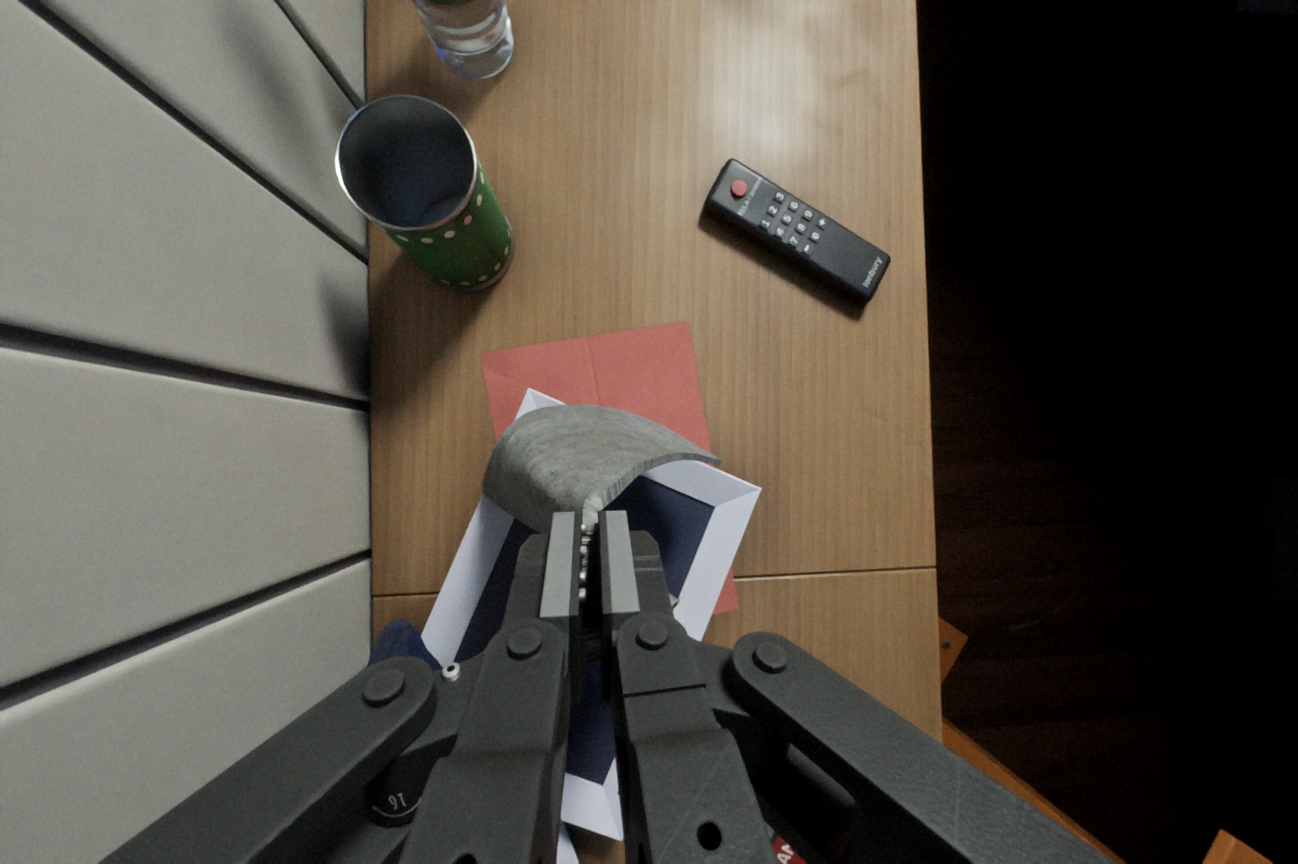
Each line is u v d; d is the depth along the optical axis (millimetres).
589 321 366
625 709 62
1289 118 1382
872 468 386
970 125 1278
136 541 185
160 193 197
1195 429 1326
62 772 159
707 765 51
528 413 296
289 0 281
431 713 64
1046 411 1281
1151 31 1342
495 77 363
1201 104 1353
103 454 174
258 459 249
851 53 393
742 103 383
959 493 1250
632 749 56
